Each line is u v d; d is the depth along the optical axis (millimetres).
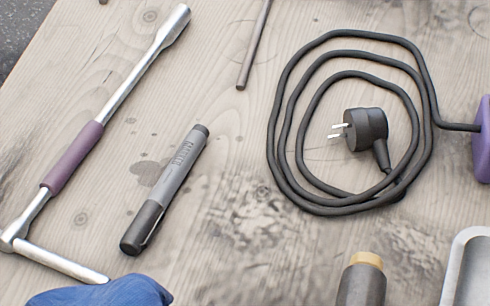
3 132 888
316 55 967
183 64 951
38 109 907
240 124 907
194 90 931
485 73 961
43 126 895
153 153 881
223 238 827
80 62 947
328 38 977
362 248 827
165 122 904
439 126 885
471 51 980
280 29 988
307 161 883
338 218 845
